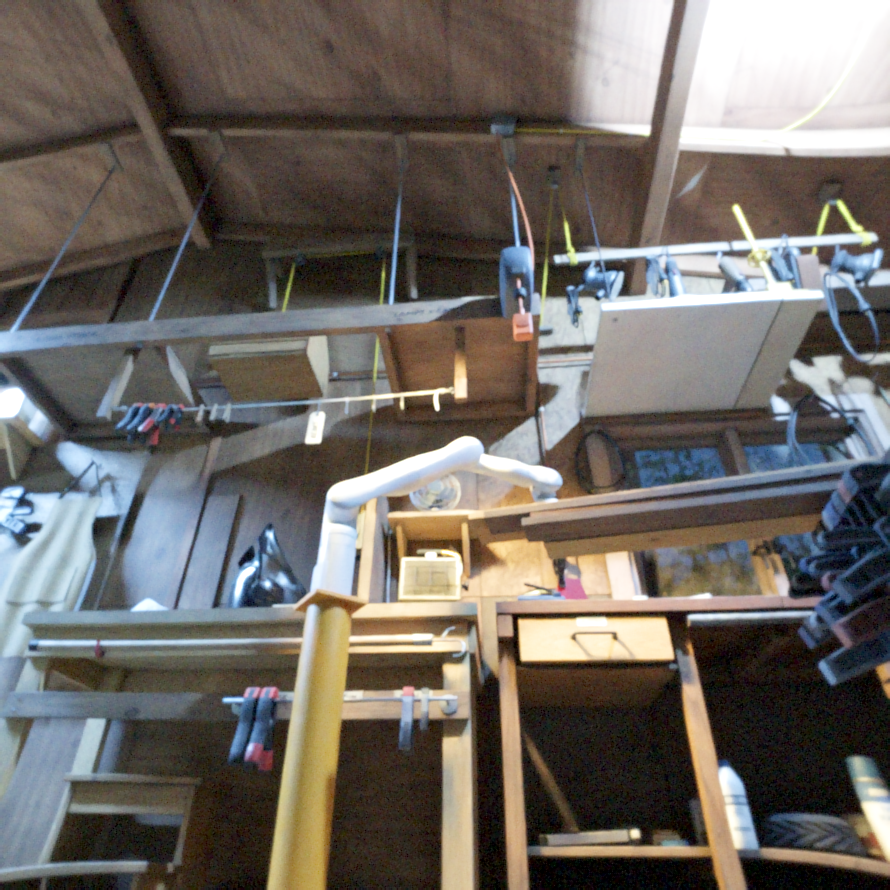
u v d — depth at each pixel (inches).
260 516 101.05
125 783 69.71
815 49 92.89
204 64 119.37
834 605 39.93
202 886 68.88
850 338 109.96
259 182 139.19
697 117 104.16
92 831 72.72
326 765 49.47
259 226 148.20
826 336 110.84
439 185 127.94
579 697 73.35
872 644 40.86
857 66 93.60
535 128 110.61
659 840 62.81
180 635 70.44
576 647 64.10
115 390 90.47
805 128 101.12
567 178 119.47
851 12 89.54
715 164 109.75
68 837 68.84
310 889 44.34
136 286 142.53
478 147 119.09
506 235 133.43
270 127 122.16
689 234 122.19
